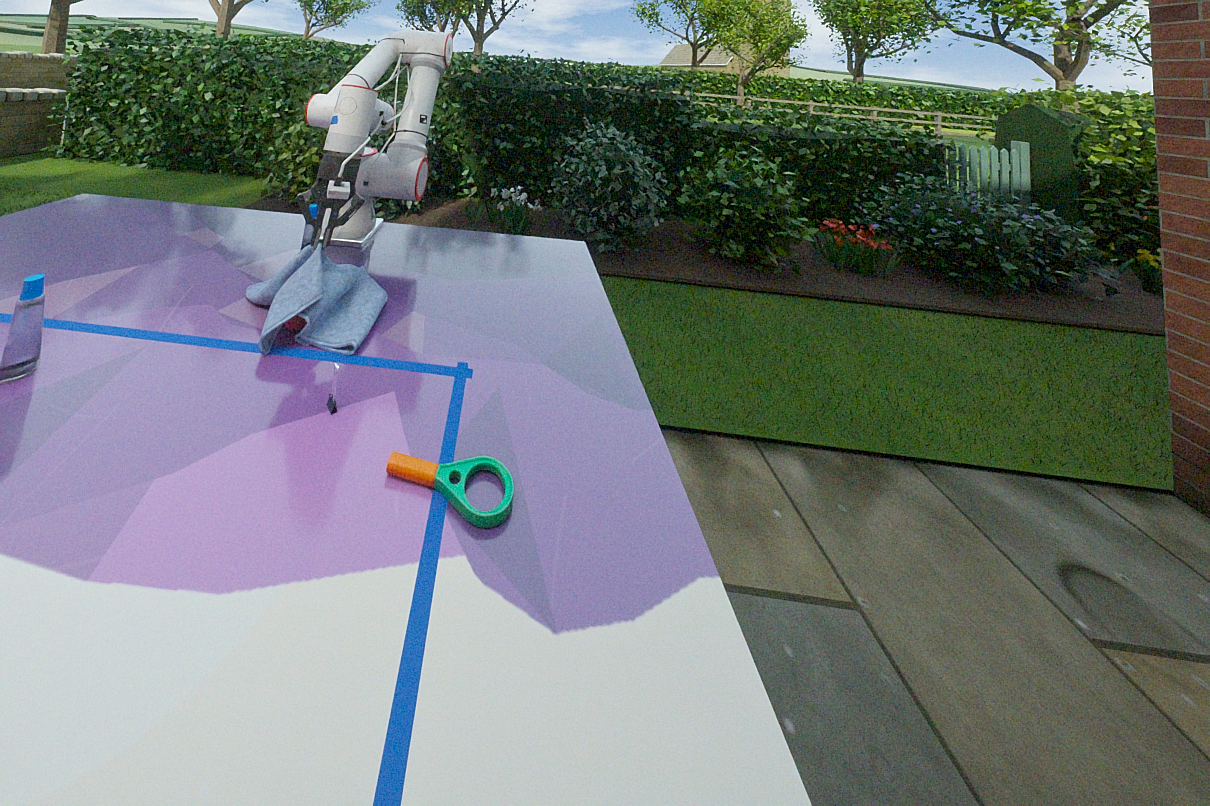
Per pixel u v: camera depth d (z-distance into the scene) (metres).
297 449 0.443
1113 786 0.746
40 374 0.513
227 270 0.790
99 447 0.427
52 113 4.292
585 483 0.431
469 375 0.570
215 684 0.274
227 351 0.578
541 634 0.312
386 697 0.275
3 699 0.261
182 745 0.249
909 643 0.921
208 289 0.722
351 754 0.251
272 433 0.459
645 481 0.439
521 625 0.316
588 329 0.697
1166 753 0.790
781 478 1.292
